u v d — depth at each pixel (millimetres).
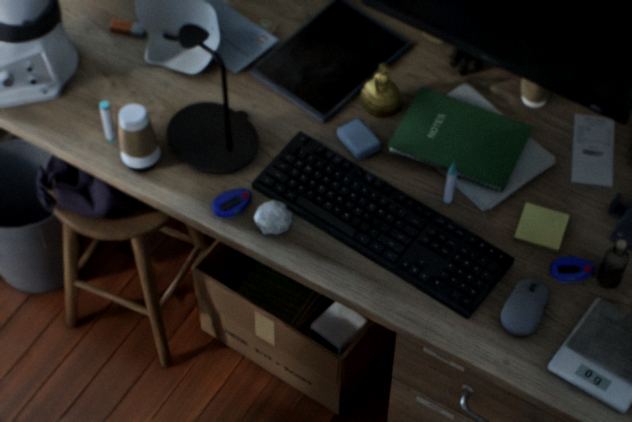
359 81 2249
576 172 2187
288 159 2143
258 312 2636
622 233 2117
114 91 2222
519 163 2175
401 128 2182
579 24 1951
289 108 2224
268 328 2662
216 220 2103
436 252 2074
